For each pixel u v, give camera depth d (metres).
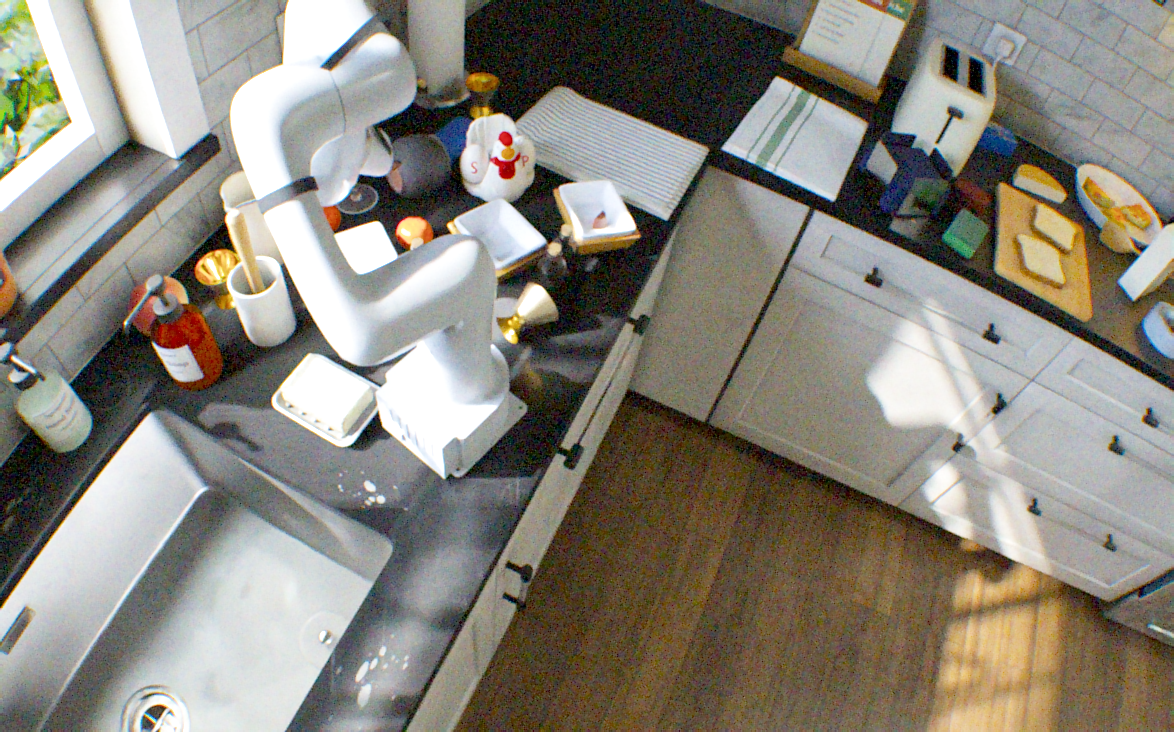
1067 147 1.427
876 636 1.668
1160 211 1.397
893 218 1.190
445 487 0.796
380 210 1.041
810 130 1.306
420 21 1.086
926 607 1.725
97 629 0.844
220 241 0.971
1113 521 1.436
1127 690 1.602
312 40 0.567
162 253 0.893
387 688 0.658
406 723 0.643
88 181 0.800
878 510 1.886
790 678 1.588
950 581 1.776
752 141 1.249
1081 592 1.785
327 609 0.934
